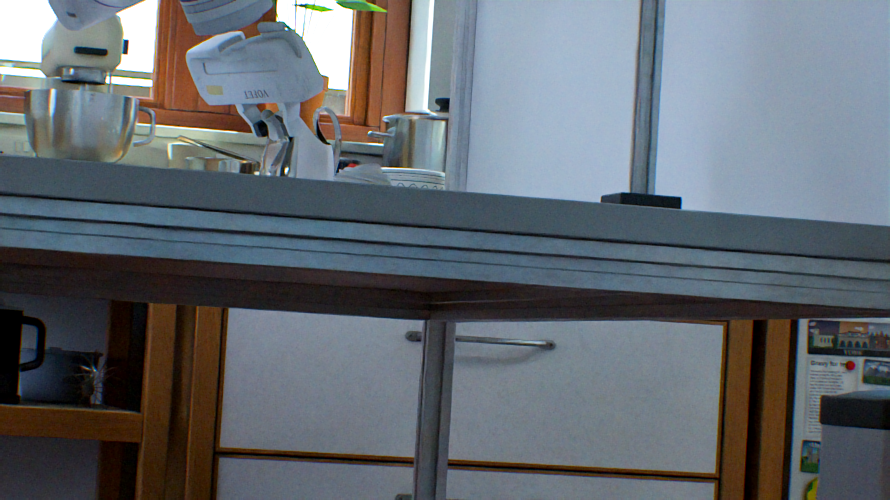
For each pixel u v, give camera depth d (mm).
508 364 4530
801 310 2694
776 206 2926
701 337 4624
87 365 4766
